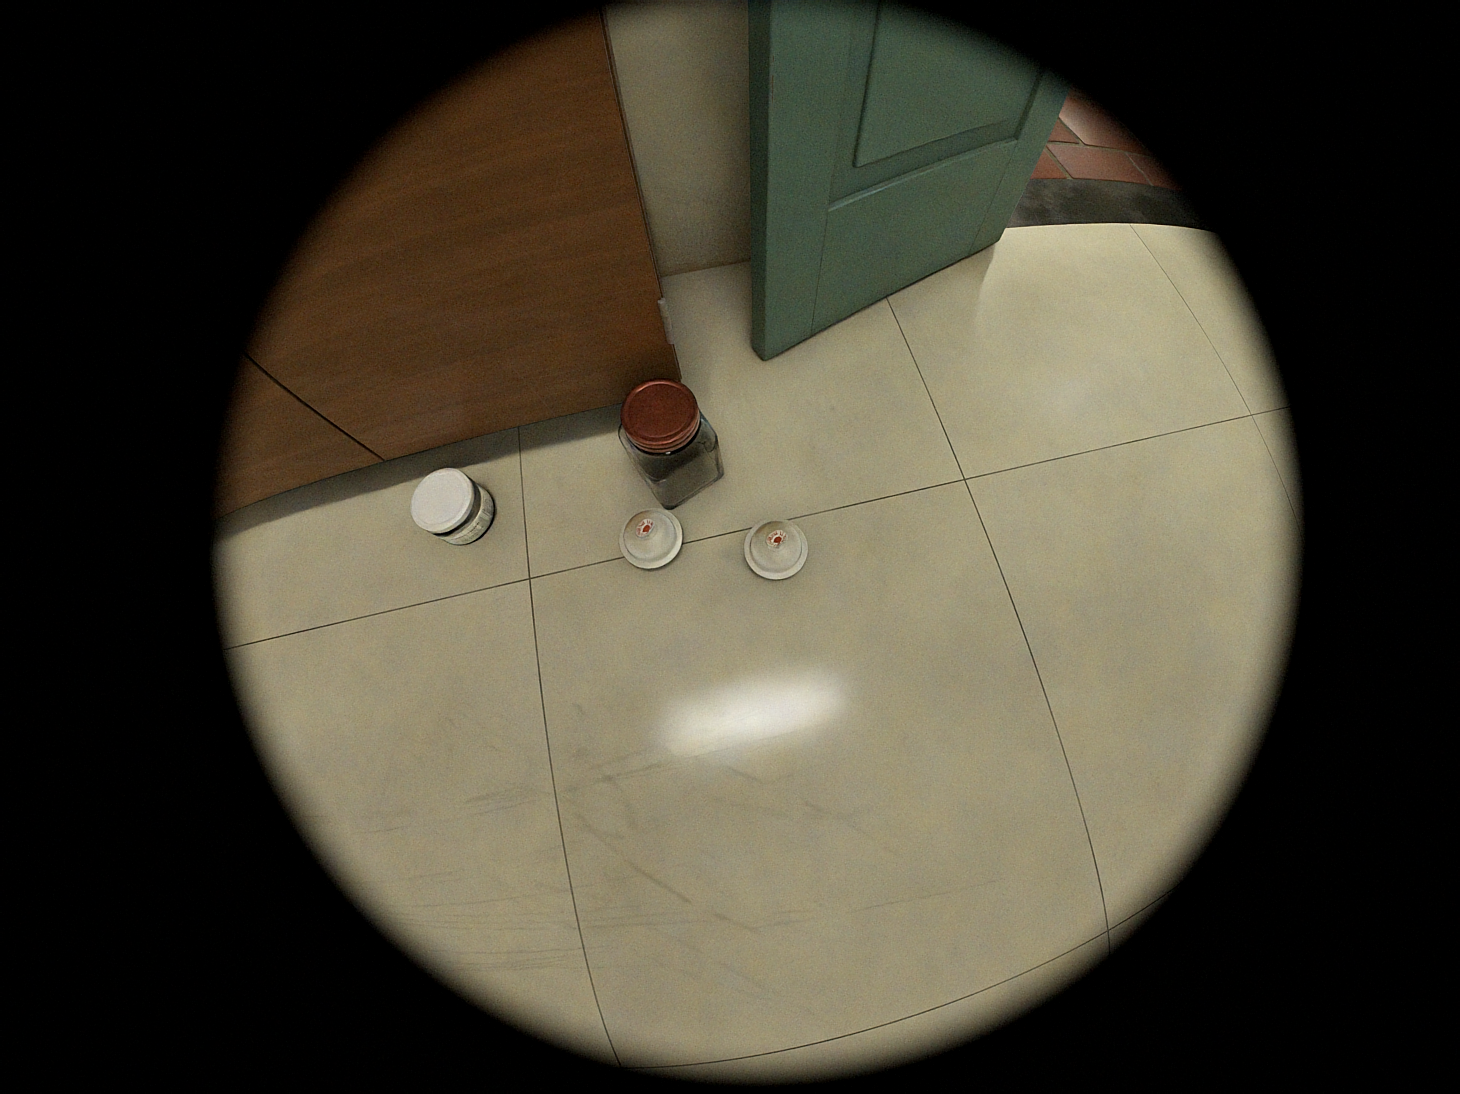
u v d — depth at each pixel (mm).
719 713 554
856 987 458
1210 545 618
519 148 291
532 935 473
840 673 568
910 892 490
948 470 653
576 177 323
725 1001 454
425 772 528
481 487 619
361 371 427
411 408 497
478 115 260
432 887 485
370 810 510
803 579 605
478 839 505
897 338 725
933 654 575
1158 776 522
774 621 588
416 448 564
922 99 444
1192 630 579
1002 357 715
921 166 542
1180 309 762
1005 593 598
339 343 388
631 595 598
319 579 603
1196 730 537
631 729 548
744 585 602
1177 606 590
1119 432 675
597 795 524
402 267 344
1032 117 542
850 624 586
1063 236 811
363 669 565
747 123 561
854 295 689
